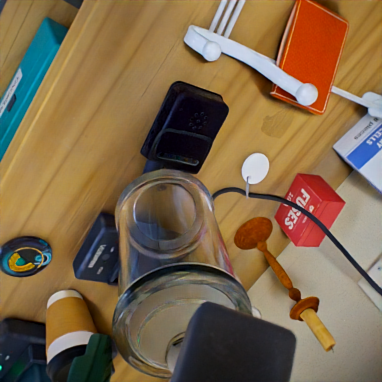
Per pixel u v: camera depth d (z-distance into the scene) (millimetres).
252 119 519
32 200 481
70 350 496
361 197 620
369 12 488
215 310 102
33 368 558
